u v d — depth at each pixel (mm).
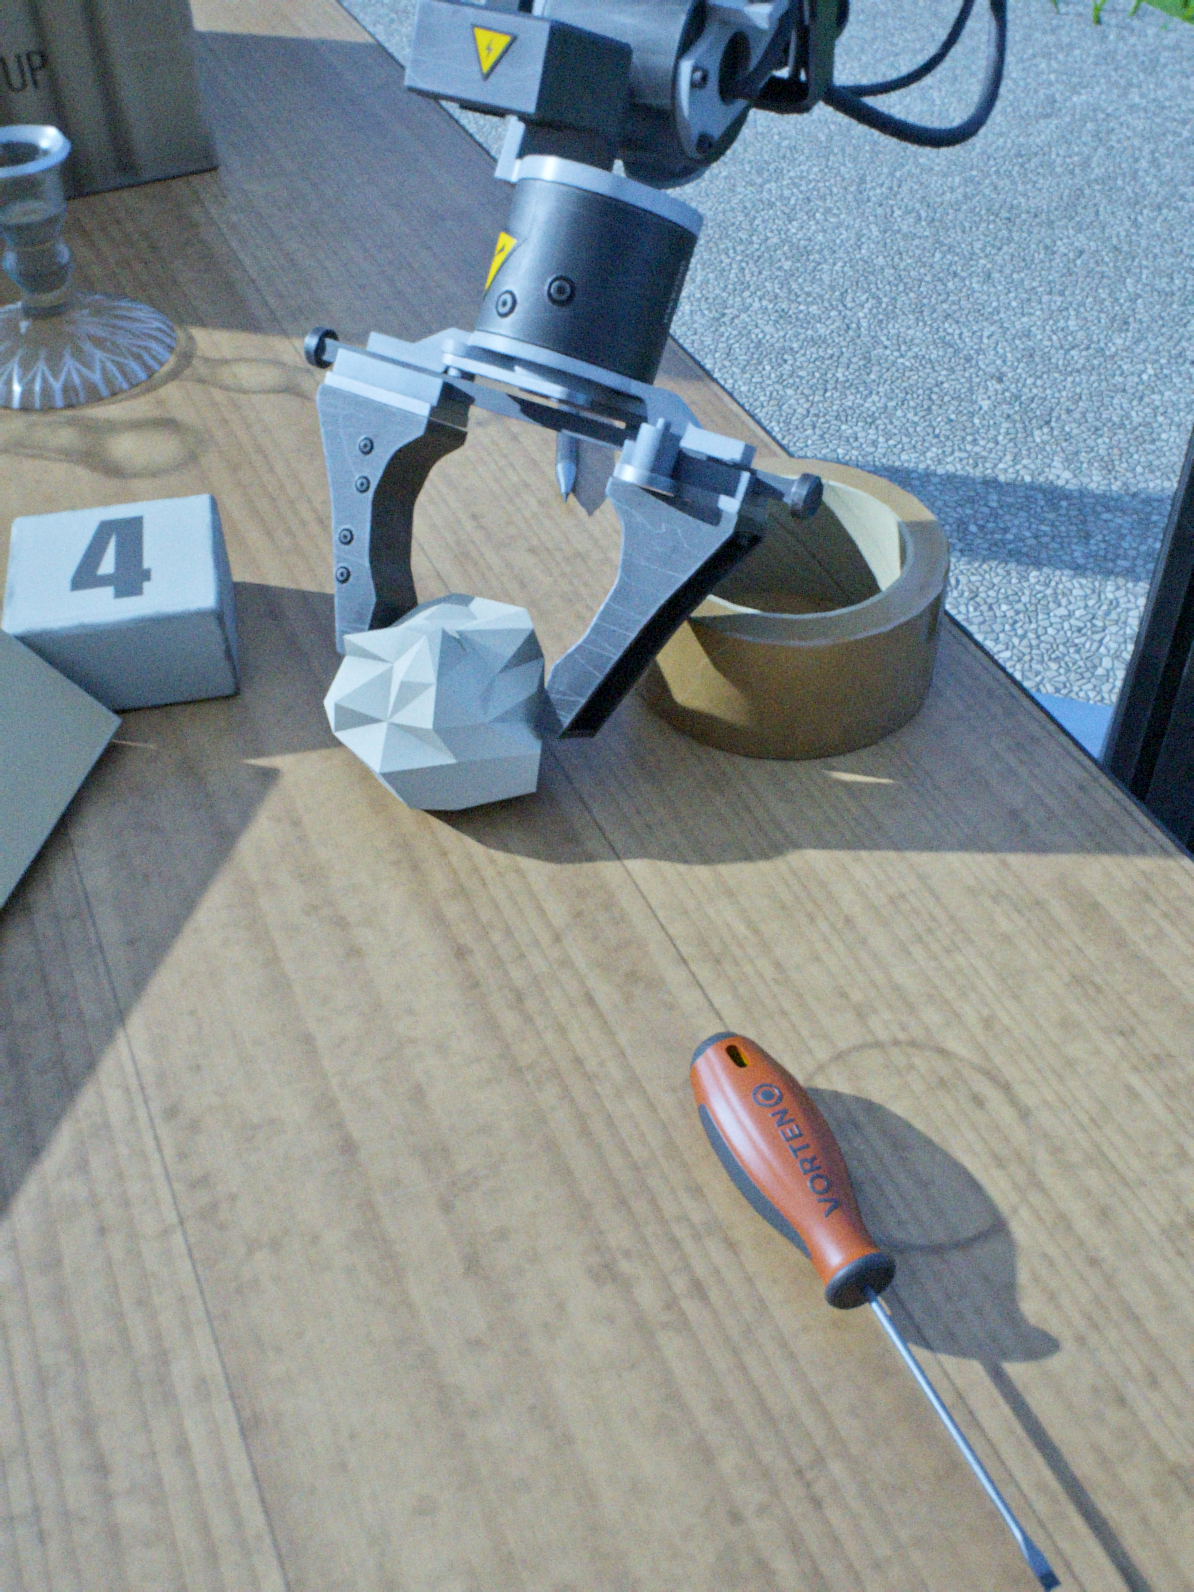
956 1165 408
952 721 531
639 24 443
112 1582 338
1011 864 483
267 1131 419
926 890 476
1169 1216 396
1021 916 468
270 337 728
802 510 453
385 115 914
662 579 463
